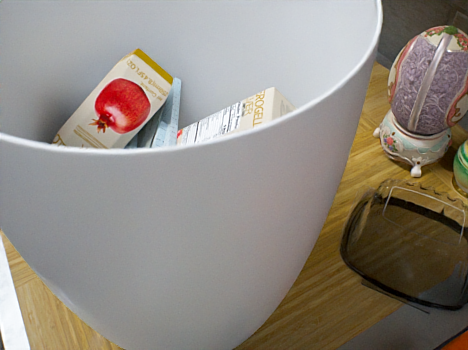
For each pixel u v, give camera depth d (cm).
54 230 22.1
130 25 41.7
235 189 20.7
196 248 22.9
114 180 18.9
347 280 48.1
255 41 41.6
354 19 30.8
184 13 41.9
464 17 63.3
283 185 22.3
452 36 48.8
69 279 26.0
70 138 37.6
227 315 30.1
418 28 70.7
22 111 37.1
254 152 19.6
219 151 18.8
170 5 41.4
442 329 44.8
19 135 36.9
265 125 19.1
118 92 36.8
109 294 26.1
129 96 37.0
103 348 43.2
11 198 21.5
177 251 22.7
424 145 55.7
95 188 19.3
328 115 21.4
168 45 43.8
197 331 30.8
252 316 32.9
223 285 26.4
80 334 44.0
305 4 36.1
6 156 19.1
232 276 26.0
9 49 34.7
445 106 50.6
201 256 23.5
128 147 40.3
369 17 28.0
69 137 37.6
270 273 28.4
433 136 55.7
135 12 41.1
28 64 36.8
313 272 48.7
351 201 55.2
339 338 44.0
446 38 48.8
